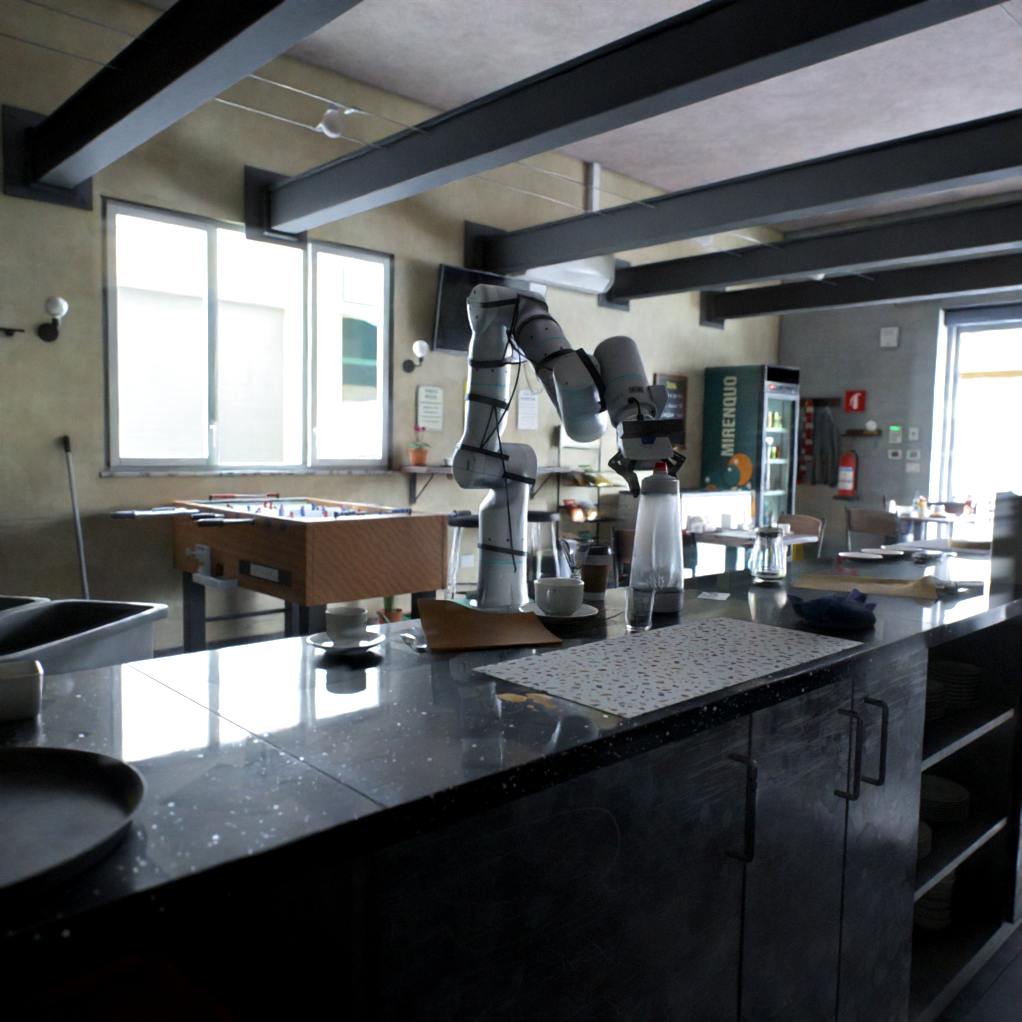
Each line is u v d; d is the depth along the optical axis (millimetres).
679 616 1587
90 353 4361
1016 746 2027
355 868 761
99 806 712
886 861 1506
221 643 4935
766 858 1217
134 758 832
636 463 1703
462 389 6039
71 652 1571
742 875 1175
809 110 5625
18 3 4044
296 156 5061
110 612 1890
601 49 3073
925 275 6553
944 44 4679
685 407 7793
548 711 1005
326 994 799
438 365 5880
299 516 4273
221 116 4740
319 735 907
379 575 3875
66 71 4201
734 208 4543
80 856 601
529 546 6595
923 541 2966
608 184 6934
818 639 1410
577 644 1347
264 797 747
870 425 8085
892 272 6738
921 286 6577
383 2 4354
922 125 5843
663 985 1063
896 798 1517
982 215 4962
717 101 5510
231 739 890
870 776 1437
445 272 5673
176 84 2920
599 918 968
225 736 898
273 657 1228
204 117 4676
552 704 1030
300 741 888
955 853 1838
